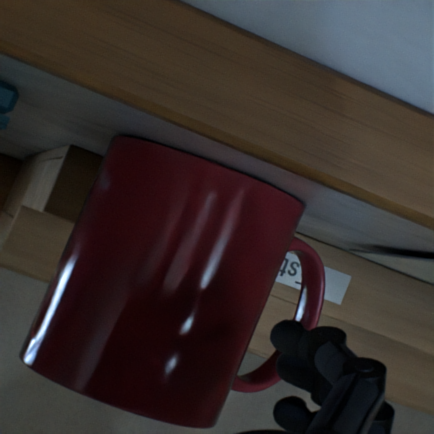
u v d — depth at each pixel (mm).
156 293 321
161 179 326
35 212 599
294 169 274
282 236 343
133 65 257
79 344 323
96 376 319
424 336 531
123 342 320
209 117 264
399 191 281
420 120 282
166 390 323
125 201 330
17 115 424
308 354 286
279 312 649
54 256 604
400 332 527
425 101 292
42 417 883
